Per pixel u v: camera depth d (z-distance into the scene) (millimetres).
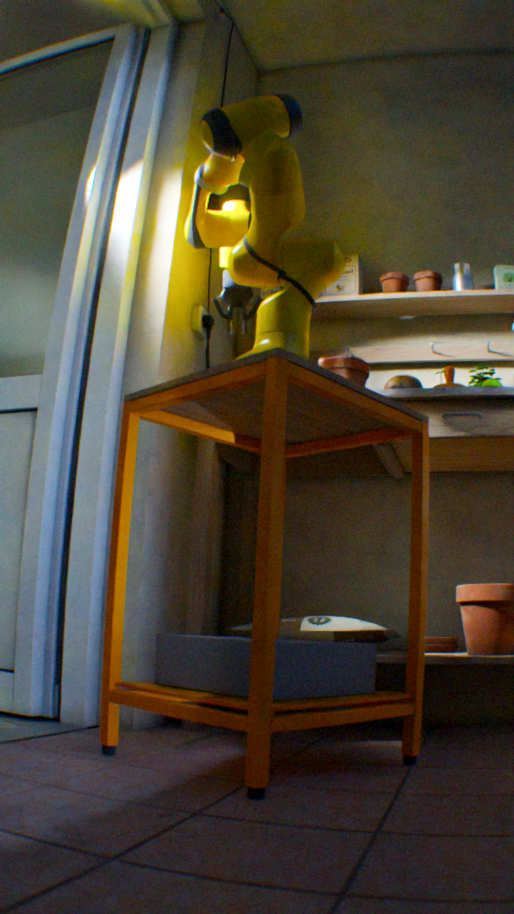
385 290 2169
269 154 1312
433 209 2323
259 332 1480
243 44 2490
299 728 1108
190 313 2018
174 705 1182
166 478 1859
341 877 670
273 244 1465
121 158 2028
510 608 1645
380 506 2160
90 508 1716
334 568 2158
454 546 2072
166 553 1851
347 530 2172
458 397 1710
